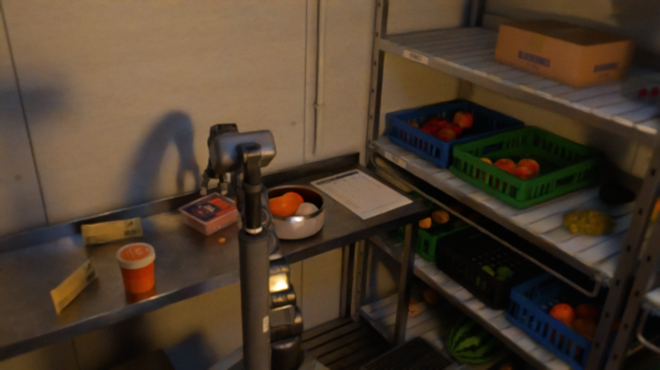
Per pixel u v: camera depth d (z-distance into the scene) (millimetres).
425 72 2195
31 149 1519
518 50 1638
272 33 1770
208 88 1725
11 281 1445
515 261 2110
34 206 1578
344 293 2374
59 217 1630
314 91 1944
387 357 1876
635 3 1701
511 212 1668
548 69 1560
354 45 1960
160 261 1545
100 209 1688
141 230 1645
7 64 1405
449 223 2342
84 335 1827
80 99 1533
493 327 1800
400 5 2001
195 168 1809
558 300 1920
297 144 1993
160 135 1700
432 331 2350
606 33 1603
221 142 901
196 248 1606
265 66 1802
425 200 2500
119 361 1942
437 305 2518
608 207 1731
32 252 1562
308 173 2039
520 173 1750
